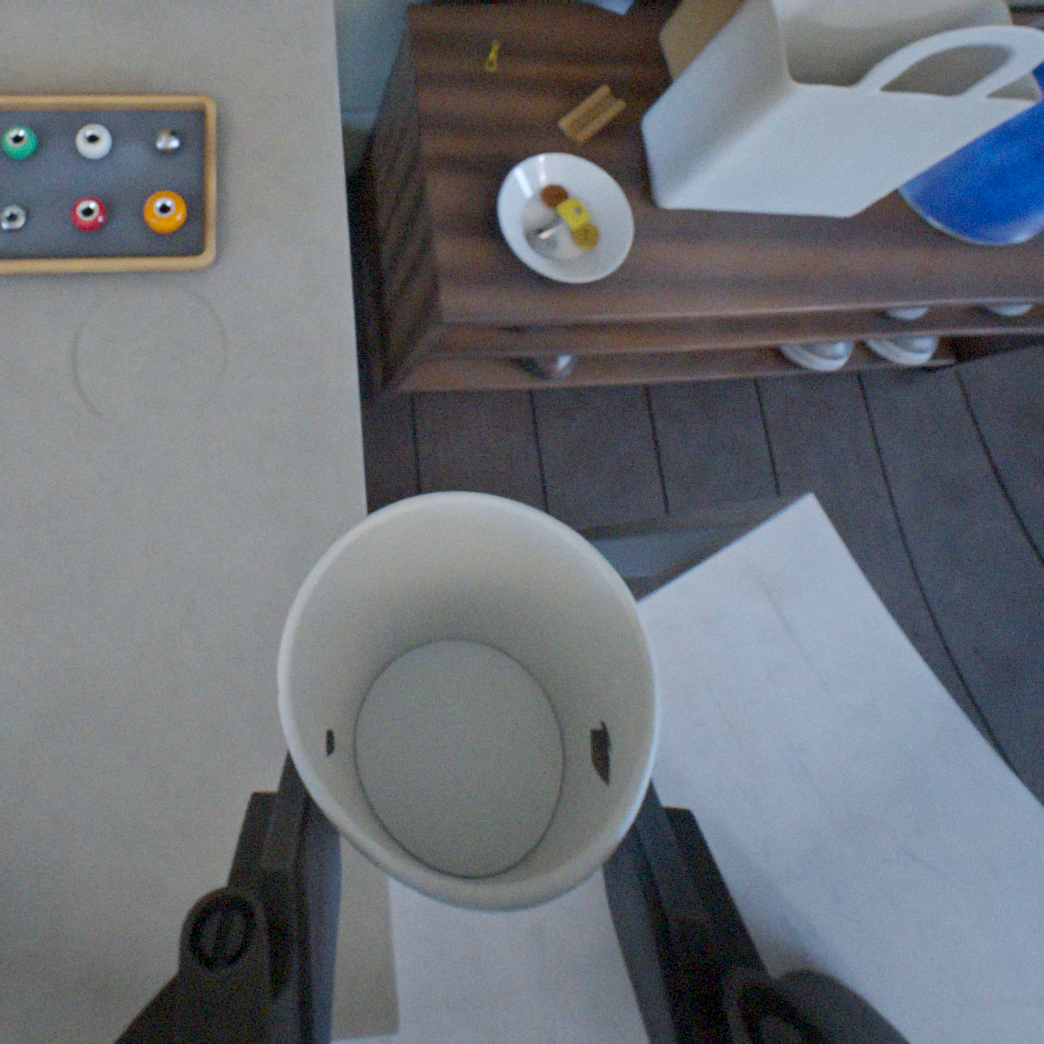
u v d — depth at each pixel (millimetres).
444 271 734
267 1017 115
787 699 475
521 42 834
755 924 439
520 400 1111
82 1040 270
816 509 519
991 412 1146
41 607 312
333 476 339
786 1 639
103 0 421
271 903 130
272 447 342
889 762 469
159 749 296
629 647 151
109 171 380
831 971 438
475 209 759
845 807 460
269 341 359
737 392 1135
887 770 468
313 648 163
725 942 130
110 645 309
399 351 918
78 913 277
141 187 378
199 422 344
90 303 360
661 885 126
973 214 757
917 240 778
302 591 159
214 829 287
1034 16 900
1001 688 1016
